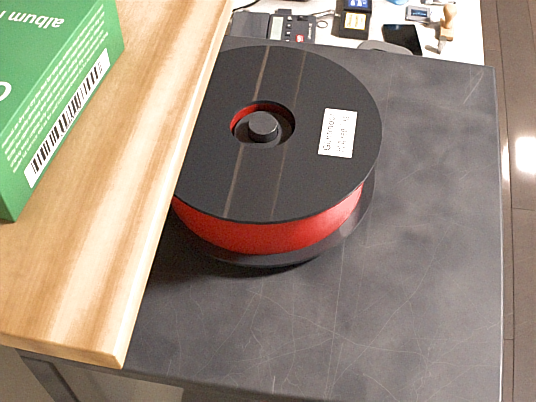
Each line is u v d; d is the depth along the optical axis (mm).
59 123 433
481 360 546
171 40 503
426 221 626
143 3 530
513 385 1808
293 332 564
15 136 386
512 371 1832
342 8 1517
